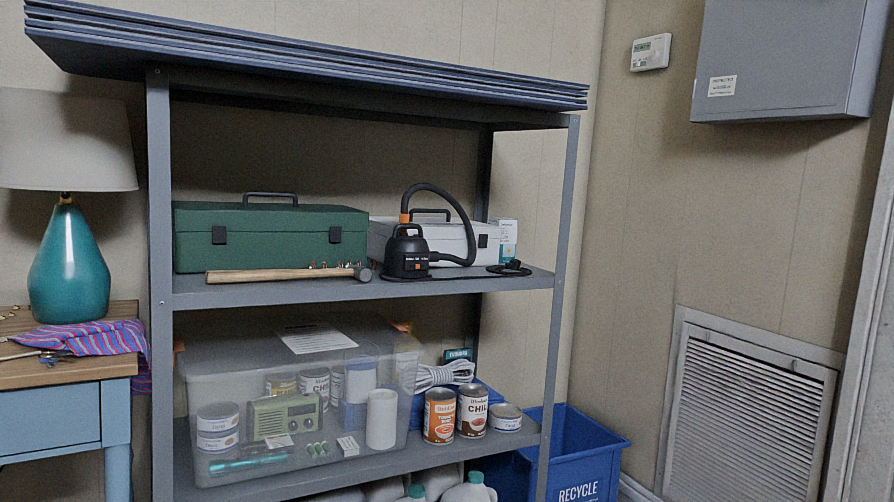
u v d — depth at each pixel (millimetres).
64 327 1039
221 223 1155
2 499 1283
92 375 898
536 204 1828
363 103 1079
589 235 1907
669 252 1620
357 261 1271
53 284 1076
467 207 1711
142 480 1410
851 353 1186
